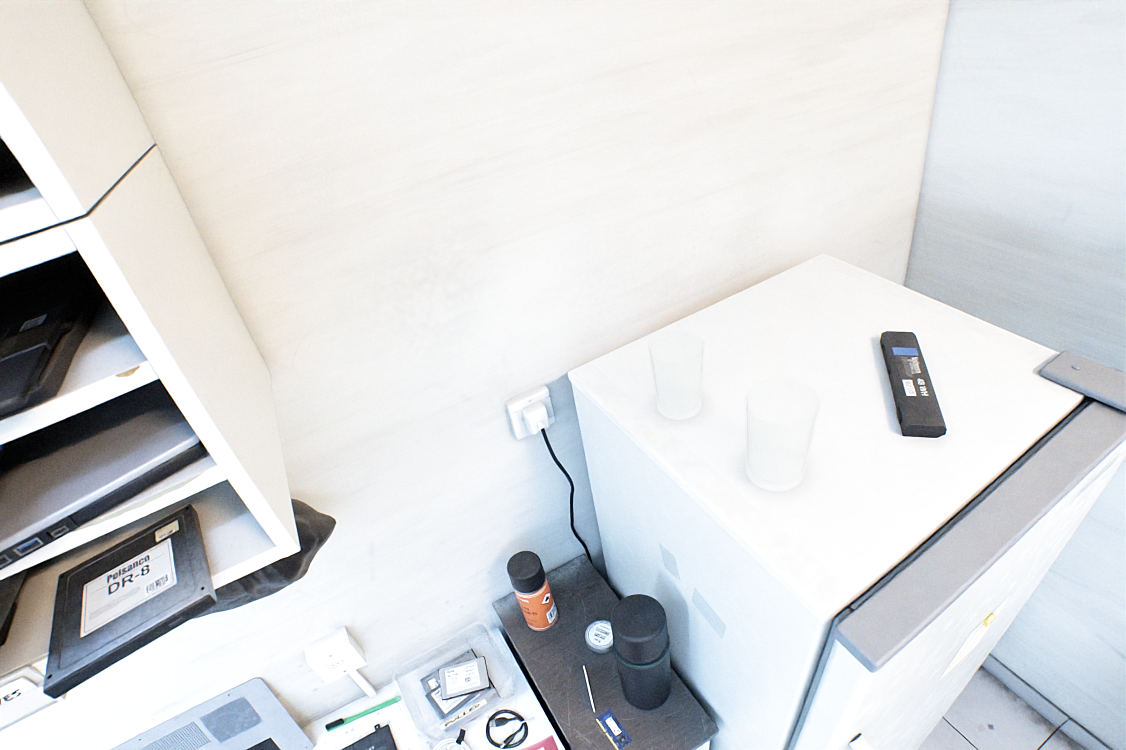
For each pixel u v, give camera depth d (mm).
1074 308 1017
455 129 694
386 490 901
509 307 854
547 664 1029
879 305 879
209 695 921
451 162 712
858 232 1179
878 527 560
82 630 389
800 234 1089
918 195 1231
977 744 1409
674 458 696
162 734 901
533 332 896
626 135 810
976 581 513
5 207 272
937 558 519
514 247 811
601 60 738
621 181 843
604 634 1039
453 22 631
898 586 506
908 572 515
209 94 549
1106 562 1139
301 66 579
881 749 851
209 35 524
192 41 519
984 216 1111
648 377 834
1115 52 826
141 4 486
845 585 517
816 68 916
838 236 1150
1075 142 912
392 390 824
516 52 682
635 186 859
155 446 391
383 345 785
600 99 765
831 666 521
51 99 298
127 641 376
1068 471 564
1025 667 1435
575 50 715
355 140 644
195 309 454
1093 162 901
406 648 1106
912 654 522
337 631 987
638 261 928
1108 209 908
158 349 338
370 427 834
